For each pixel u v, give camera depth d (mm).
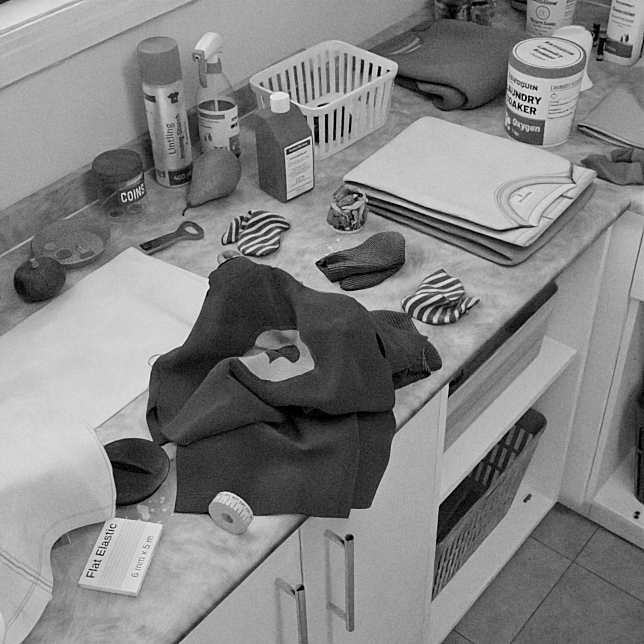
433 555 1614
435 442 1416
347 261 1442
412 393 1260
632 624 2013
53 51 1433
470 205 1499
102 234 1525
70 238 1530
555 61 1628
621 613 2033
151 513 1124
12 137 1461
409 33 2047
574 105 1677
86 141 1575
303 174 1581
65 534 1082
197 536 1098
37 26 1403
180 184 1636
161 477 1141
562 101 1649
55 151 1535
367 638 1529
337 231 1529
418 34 2033
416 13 2146
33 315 1395
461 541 1834
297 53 1876
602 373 1871
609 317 1789
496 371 1648
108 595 1042
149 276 1455
